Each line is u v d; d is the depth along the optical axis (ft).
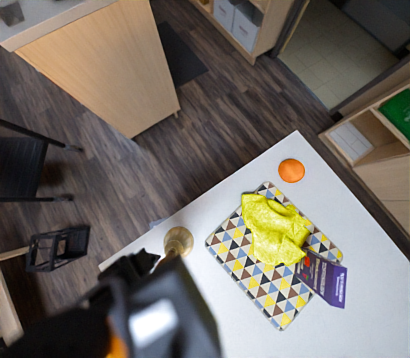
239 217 1.087
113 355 0.279
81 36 1.831
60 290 3.627
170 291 0.250
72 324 0.252
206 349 0.232
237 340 0.933
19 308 3.538
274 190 1.128
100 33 1.914
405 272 1.007
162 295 0.247
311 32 5.400
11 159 3.333
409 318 0.945
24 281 3.670
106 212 4.034
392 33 4.898
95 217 4.007
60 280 3.676
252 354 0.916
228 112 4.674
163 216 4.005
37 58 1.762
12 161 3.323
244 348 0.923
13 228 3.951
